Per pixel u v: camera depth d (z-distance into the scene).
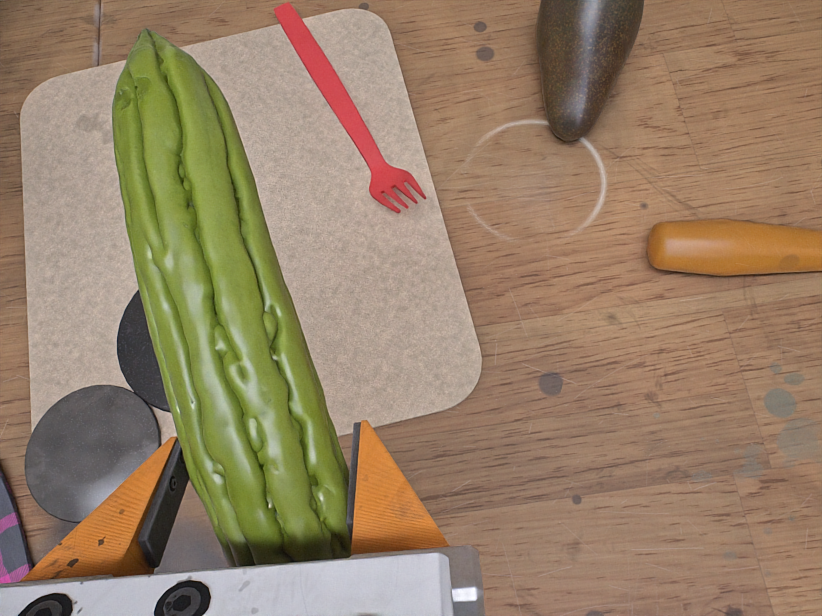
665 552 0.345
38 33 0.489
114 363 0.395
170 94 0.168
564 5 0.393
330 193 0.425
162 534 0.154
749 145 0.421
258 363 0.155
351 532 0.146
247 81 0.459
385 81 0.452
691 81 0.440
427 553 0.105
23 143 0.453
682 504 0.352
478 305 0.397
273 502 0.153
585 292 0.395
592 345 0.384
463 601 0.123
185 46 0.472
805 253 0.370
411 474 0.366
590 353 0.383
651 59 0.448
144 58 0.170
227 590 0.103
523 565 0.347
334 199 0.423
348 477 0.169
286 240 0.416
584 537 0.350
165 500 0.157
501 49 0.458
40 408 0.389
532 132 0.434
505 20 0.466
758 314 0.384
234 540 0.156
